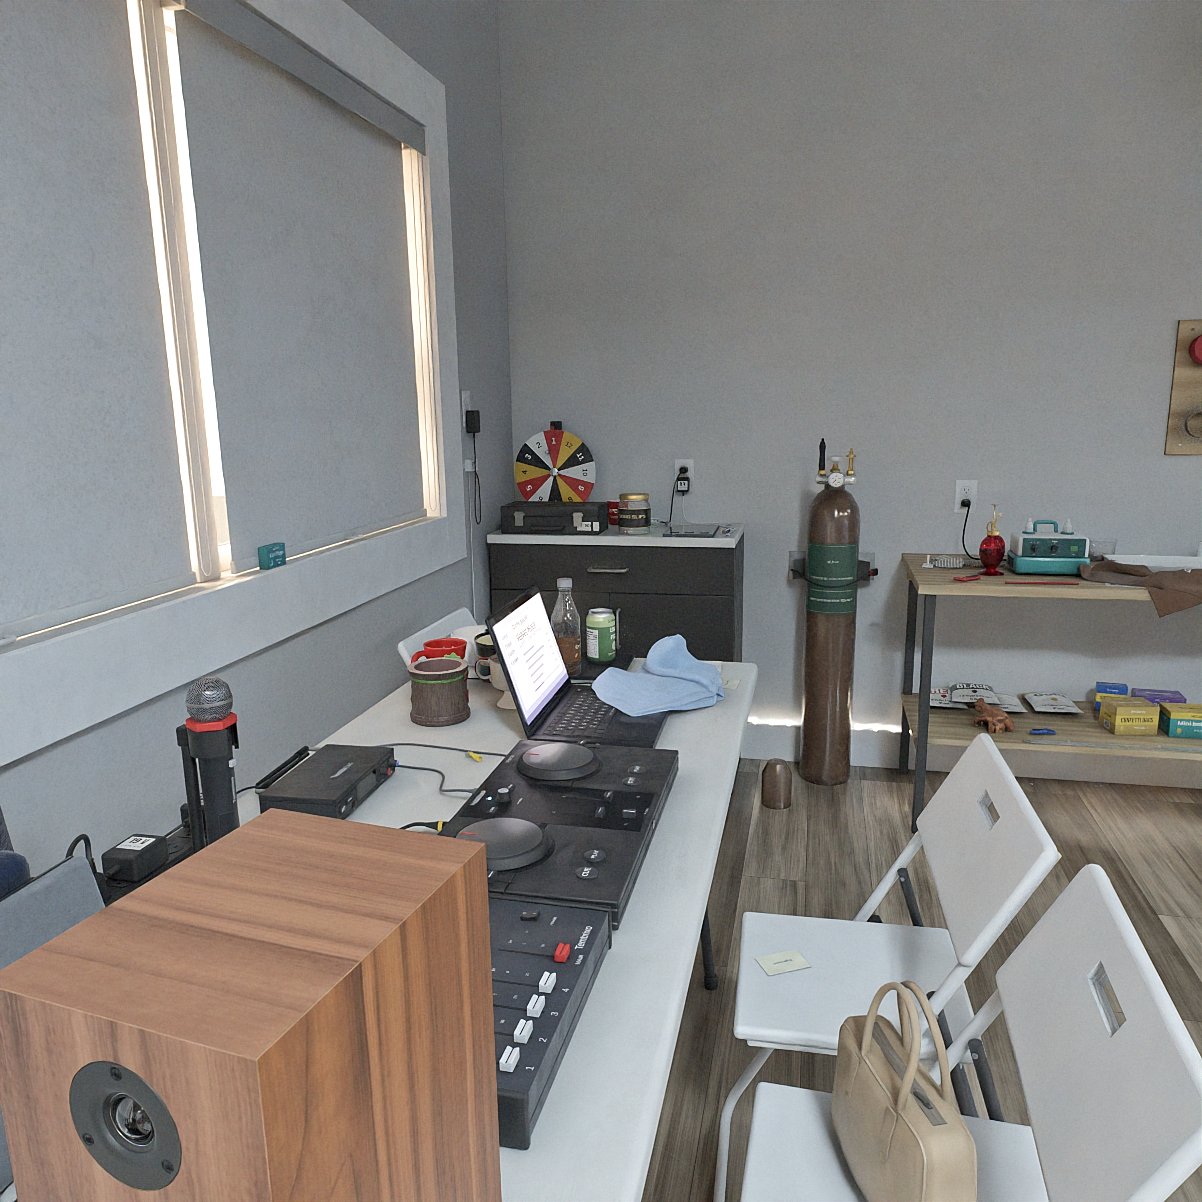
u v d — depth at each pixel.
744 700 1.890
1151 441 3.038
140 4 1.618
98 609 1.547
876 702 3.409
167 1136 0.465
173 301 1.697
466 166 2.973
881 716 3.416
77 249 1.496
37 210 1.418
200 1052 0.445
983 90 2.937
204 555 1.834
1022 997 1.094
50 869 0.826
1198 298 2.927
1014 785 1.349
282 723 2.033
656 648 1.947
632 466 3.425
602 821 1.257
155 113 1.662
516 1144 0.755
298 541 2.134
